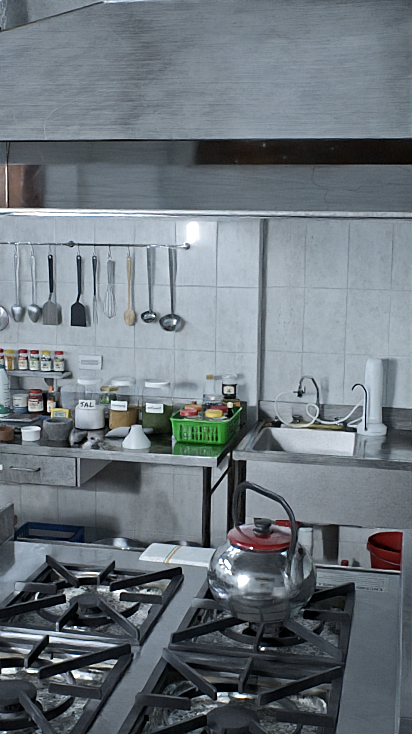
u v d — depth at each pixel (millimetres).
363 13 1528
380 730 1759
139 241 4468
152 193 1250
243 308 4407
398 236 4310
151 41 1532
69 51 1531
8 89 1429
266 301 4481
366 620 2247
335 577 2514
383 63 1366
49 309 4550
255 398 4457
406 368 4386
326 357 4459
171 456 3813
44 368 4548
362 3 1565
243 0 1644
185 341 4490
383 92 1294
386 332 4383
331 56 1407
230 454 4418
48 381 4589
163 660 2003
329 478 3840
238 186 1225
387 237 4321
